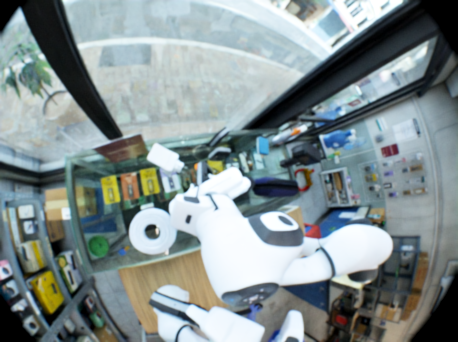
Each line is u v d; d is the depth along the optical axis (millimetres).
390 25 192
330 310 842
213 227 191
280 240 168
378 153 1593
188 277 535
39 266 355
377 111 1476
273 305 1521
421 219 908
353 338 1161
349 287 718
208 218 207
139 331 818
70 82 266
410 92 856
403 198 1218
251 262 132
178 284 508
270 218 201
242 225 191
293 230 180
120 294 903
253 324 108
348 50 397
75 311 409
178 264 535
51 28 101
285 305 1597
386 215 1492
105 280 887
